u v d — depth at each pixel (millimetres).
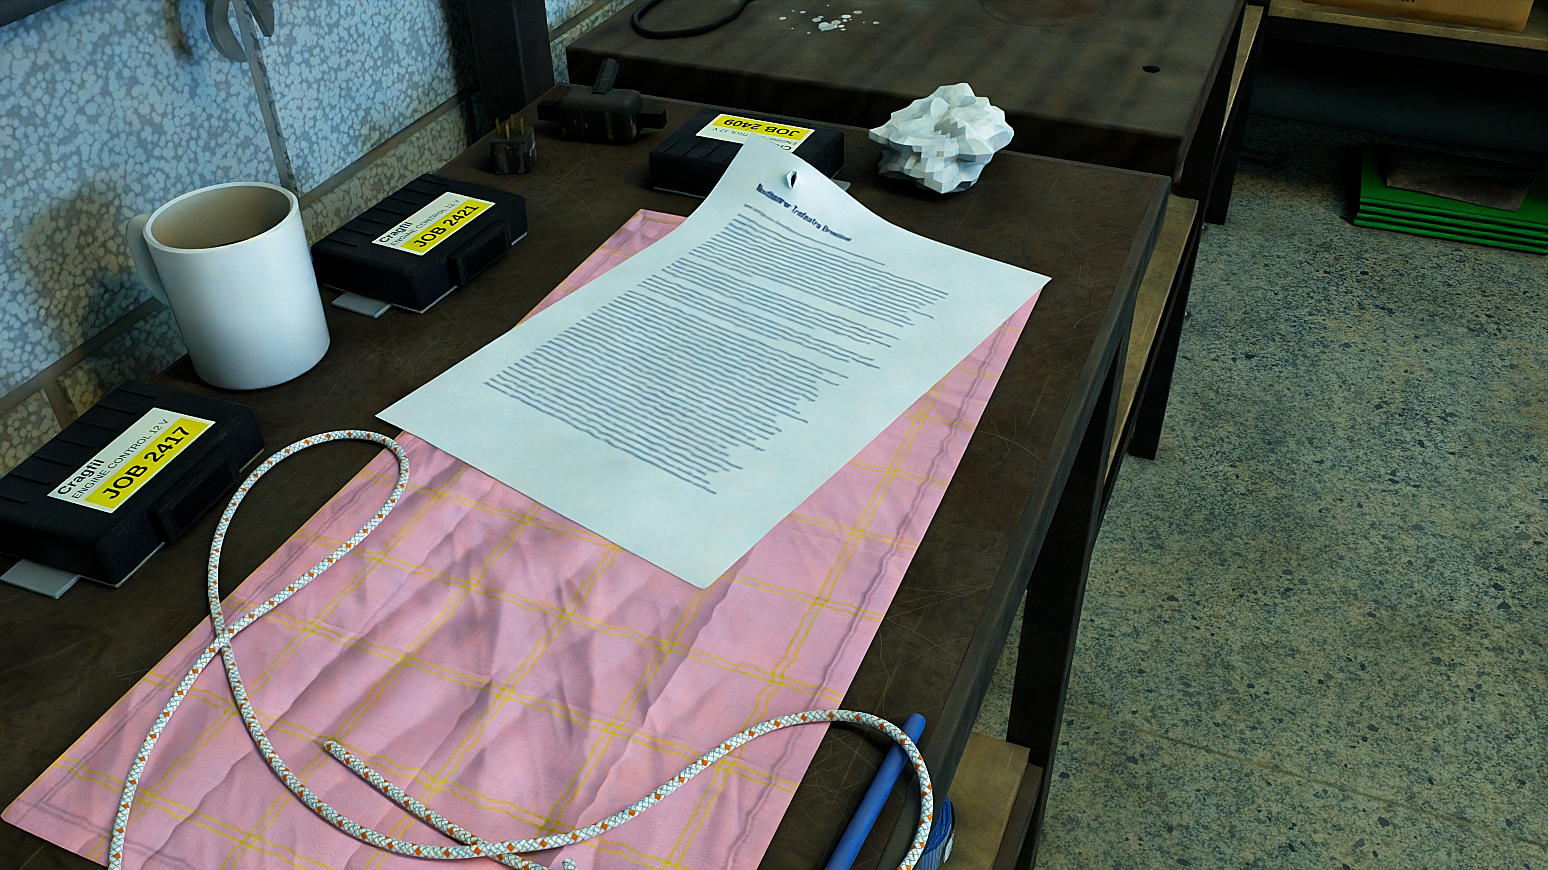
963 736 551
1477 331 2384
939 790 521
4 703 544
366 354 753
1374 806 1560
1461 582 1862
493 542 617
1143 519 1989
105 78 747
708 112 943
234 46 780
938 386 711
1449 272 2555
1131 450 2108
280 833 488
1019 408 696
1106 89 1011
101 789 506
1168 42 1089
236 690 540
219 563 612
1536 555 1903
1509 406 2197
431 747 520
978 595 584
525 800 498
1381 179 2731
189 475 623
